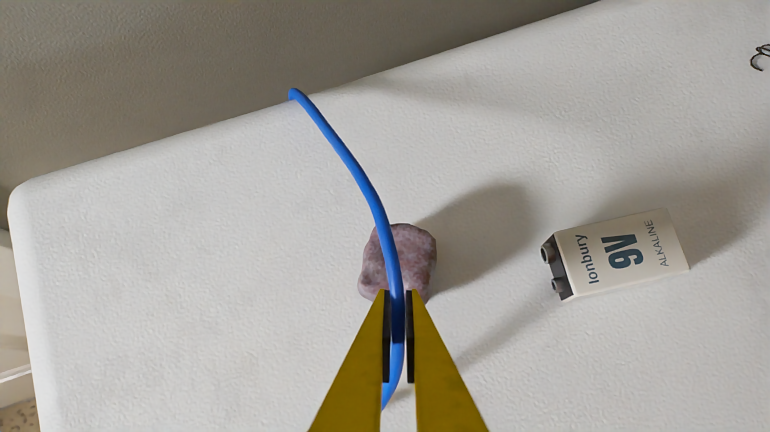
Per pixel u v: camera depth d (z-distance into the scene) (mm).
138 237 241
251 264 236
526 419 216
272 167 248
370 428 113
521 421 216
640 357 221
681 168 241
